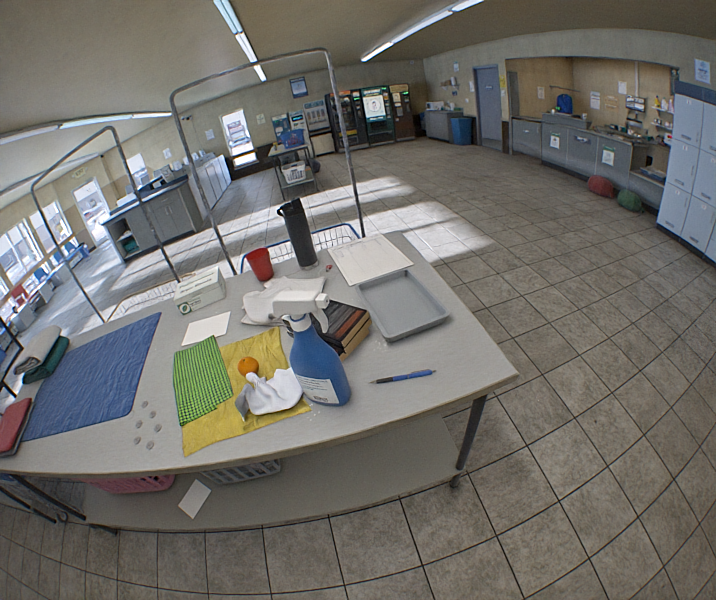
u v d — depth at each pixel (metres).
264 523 0.885
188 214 4.333
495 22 2.838
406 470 0.990
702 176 1.452
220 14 1.628
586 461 0.994
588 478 0.929
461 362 0.596
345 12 2.423
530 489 0.992
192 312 0.935
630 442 0.964
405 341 0.673
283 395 0.584
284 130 7.318
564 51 2.785
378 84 7.324
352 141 7.608
